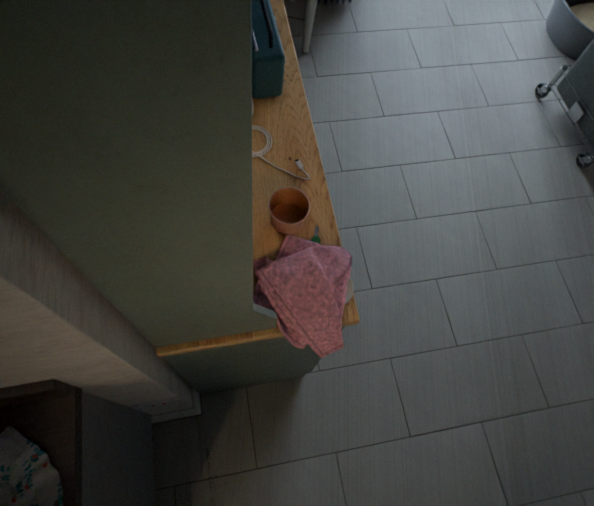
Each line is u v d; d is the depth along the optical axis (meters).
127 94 0.302
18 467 0.789
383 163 2.255
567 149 2.390
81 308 0.588
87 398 0.966
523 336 1.956
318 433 1.732
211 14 0.259
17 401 0.820
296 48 2.515
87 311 0.610
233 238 0.535
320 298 0.957
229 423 1.720
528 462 1.754
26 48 0.257
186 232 0.499
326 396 1.789
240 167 0.404
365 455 1.715
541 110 2.483
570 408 1.850
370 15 2.669
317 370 1.826
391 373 1.846
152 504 1.416
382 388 1.819
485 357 1.905
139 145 0.352
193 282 0.643
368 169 2.234
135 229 0.472
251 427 1.722
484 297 2.014
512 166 2.316
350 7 2.682
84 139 0.334
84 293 0.608
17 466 0.788
